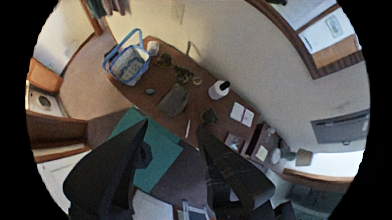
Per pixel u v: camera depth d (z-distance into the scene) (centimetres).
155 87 47.8
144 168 48.9
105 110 102.5
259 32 24.9
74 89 86.3
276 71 33.0
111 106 106.2
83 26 68.1
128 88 43.9
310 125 37.3
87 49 101.3
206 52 48.3
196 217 76.5
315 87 22.7
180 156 118.7
